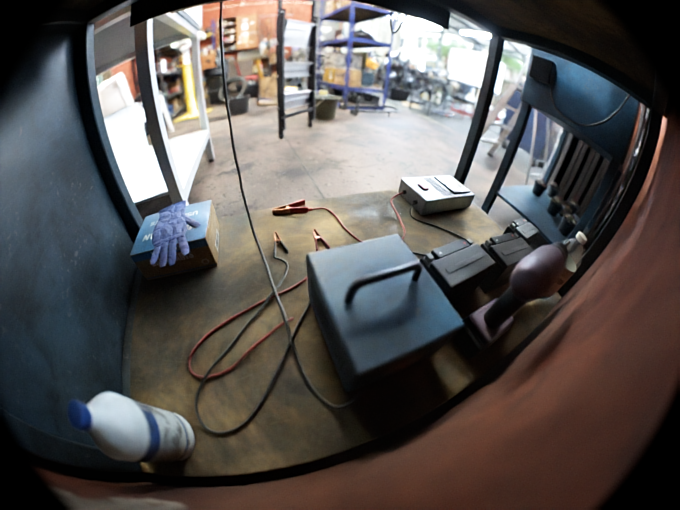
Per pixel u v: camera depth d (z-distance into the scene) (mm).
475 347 336
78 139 220
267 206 955
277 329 394
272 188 1062
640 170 140
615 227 259
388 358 243
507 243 442
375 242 378
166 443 164
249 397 303
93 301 270
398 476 122
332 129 1824
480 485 53
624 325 60
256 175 1157
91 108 217
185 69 2082
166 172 541
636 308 53
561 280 382
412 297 304
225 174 1169
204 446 229
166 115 1864
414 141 1771
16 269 81
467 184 1267
